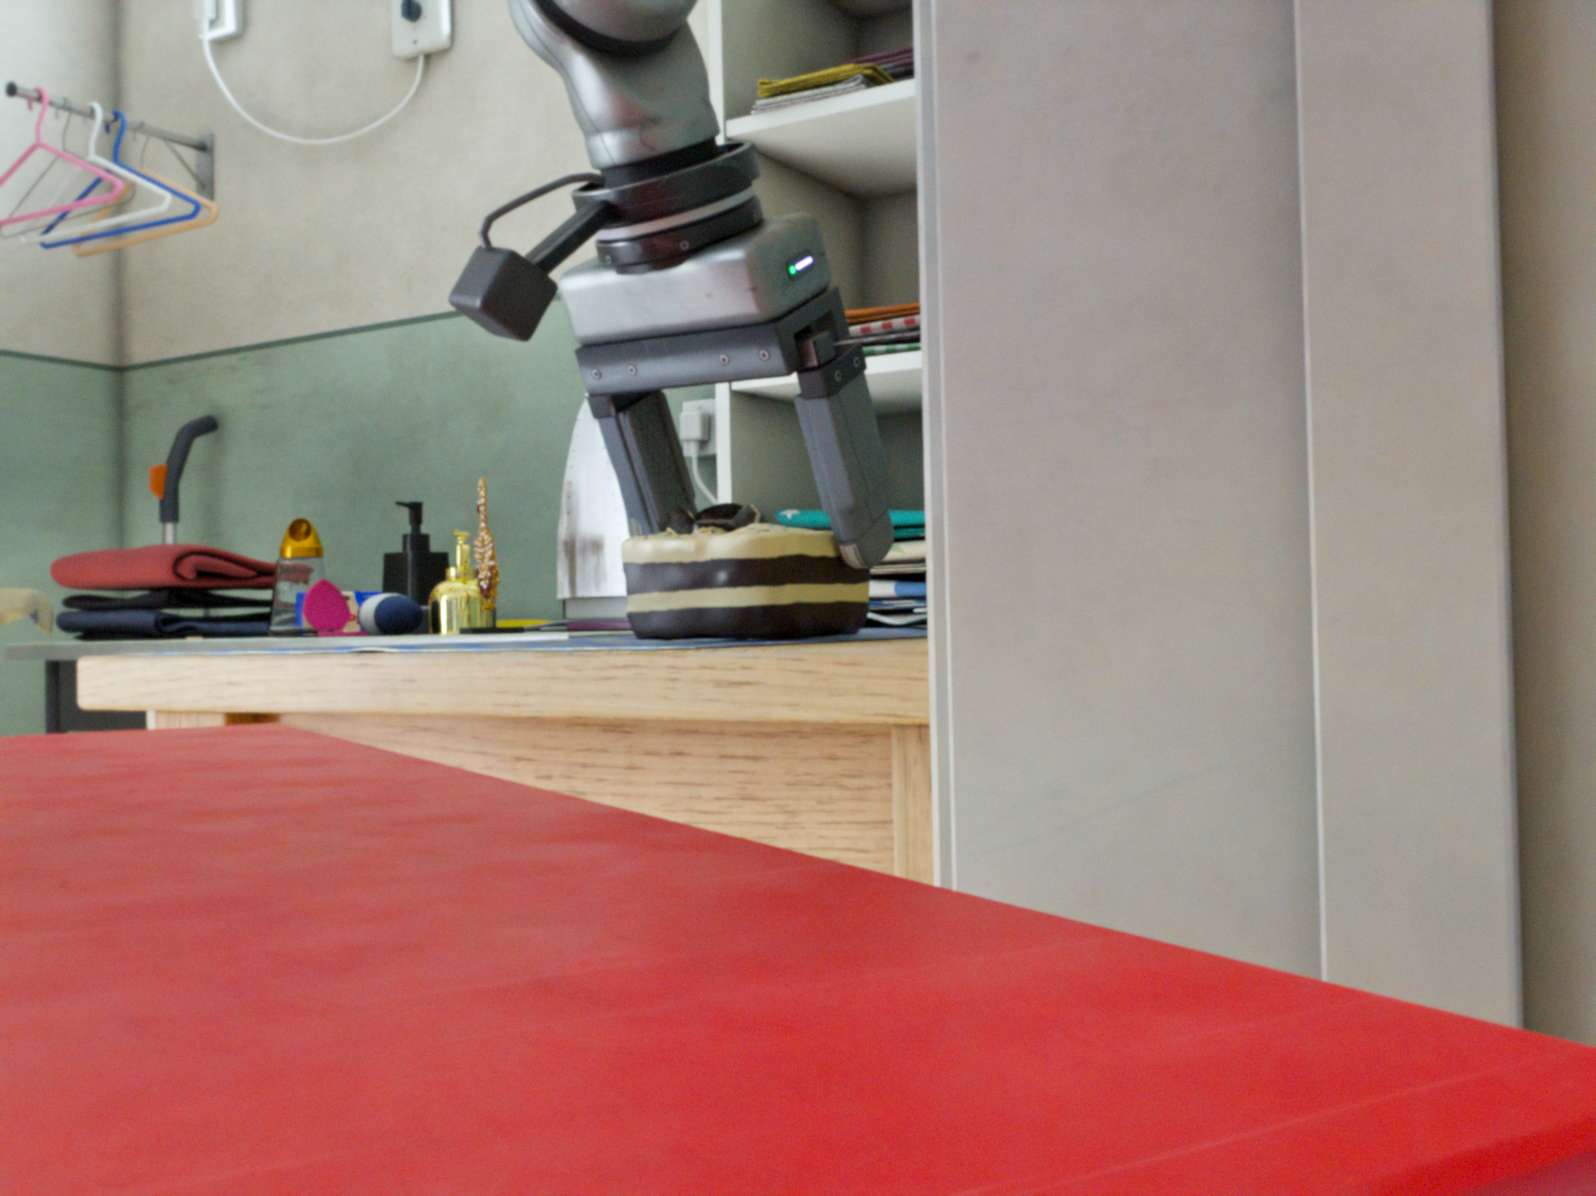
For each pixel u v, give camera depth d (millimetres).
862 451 573
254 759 391
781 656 457
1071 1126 97
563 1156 94
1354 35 270
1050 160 312
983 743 320
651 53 537
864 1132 97
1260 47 290
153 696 607
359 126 2518
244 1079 111
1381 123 268
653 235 539
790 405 1840
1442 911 262
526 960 149
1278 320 289
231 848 231
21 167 2680
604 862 210
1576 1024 262
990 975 139
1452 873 261
